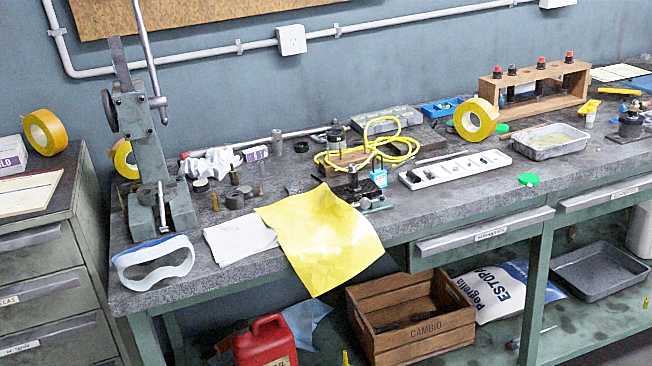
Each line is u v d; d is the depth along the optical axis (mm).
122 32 1420
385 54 1755
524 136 1471
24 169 1349
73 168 1332
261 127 1713
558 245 2207
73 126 1514
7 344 1209
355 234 1140
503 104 1782
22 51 1392
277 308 2052
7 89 1417
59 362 1305
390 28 1722
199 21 1476
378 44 1732
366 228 1150
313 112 1754
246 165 1537
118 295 1048
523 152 1428
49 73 1436
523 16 1878
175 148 1644
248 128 1699
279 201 1304
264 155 1570
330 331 1883
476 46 1863
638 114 1450
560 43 1984
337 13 1641
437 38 1797
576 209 1363
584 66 1663
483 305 1832
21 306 1209
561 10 1923
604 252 2128
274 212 1253
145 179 1339
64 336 1241
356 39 1698
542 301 1529
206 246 1176
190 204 1252
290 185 1369
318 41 1657
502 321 1849
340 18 1651
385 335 1625
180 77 1559
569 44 2000
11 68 1400
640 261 2067
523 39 1919
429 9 1742
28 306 1215
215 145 1610
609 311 1844
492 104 1614
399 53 1771
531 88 1834
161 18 1439
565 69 1642
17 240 1109
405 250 1326
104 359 1347
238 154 1614
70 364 1318
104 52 1460
